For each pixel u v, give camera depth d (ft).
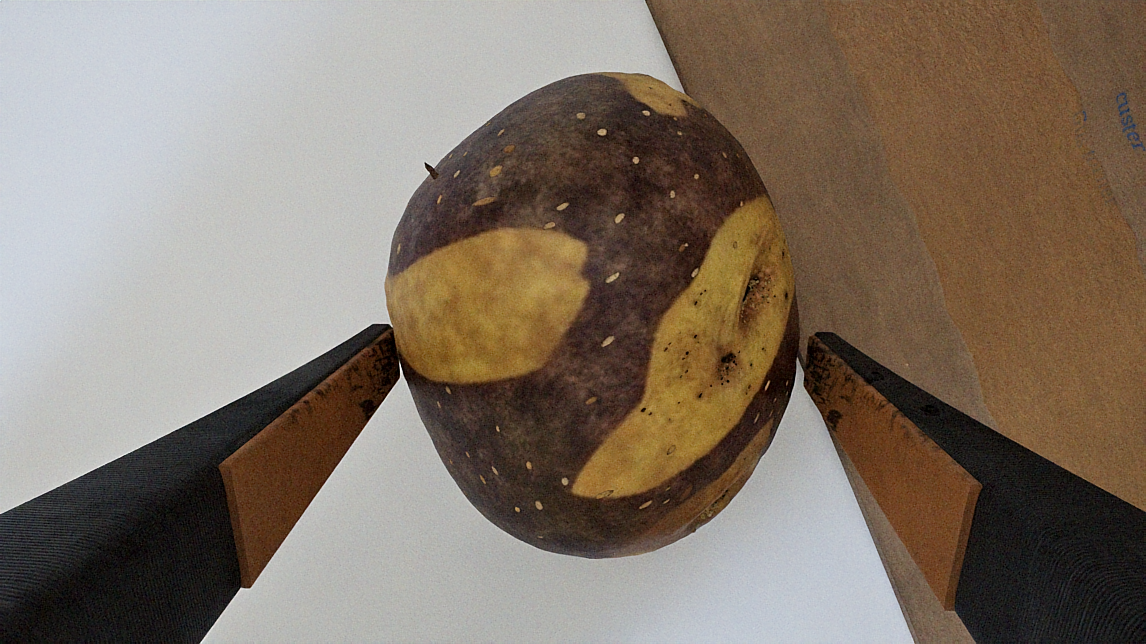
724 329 0.307
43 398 0.520
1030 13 0.507
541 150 0.309
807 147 0.511
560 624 0.531
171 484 0.201
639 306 0.290
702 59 0.508
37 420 0.520
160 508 0.191
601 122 0.318
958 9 0.508
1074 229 0.514
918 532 0.244
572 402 0.298
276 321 0.521
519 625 0.531
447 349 0.316
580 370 0.293
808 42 0.509
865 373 0.312
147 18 0.514
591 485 0.312
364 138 0.519
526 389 0.300
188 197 0.518
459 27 0.518
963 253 0.515
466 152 0.336
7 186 0.515
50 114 0.514
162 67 0.515
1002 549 0.197
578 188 0.295
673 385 0.299
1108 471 0.521
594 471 0.308
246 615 0.527
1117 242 0.513
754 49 0.509
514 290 0.292
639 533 0.331
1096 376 0.518
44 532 0.172
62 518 0.179
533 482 0.321
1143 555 0.166
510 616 0.531
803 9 0.508
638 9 0.520
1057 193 0.513
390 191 0.520
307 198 0.519
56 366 0.519
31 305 0.518
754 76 0.509
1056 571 0.173
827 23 0.509
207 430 0.239
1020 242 0.515
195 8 0.514
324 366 0.314
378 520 0.527
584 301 0.288
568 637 0.532
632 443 0.302
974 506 0.213
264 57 0.516
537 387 0.298
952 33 0.509
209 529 0.213
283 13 0.515
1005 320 0.517
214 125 0.517
